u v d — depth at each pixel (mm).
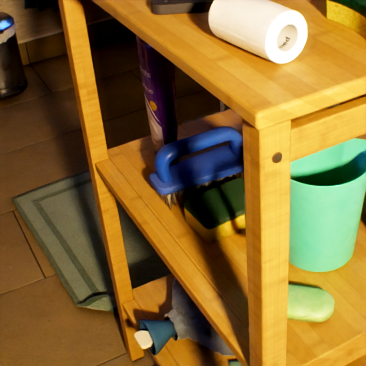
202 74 515
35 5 2344
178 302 1107
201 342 1055
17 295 1454
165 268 1487
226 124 1070
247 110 464
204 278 776
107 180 965
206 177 890
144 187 941
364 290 737
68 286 1456
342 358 694
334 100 481
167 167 870
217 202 846
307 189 691
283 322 596
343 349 679
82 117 967
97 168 998
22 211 1704
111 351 1301
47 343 1329
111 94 2239
